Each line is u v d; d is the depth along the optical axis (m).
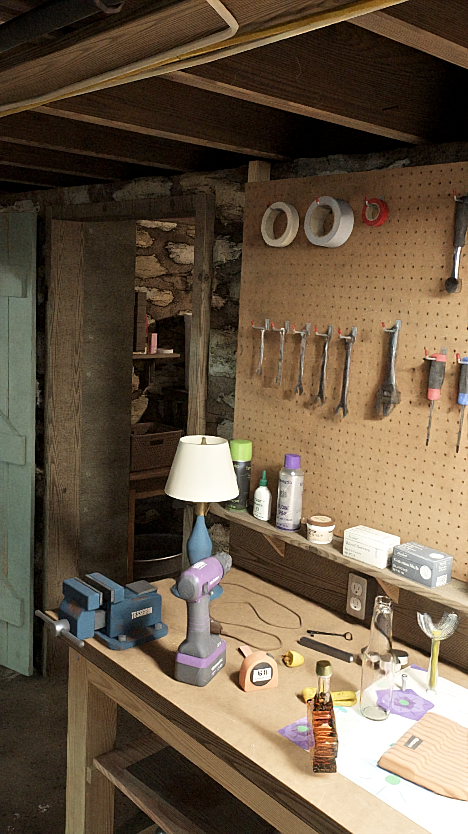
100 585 1.738
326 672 1.302
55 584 3.293
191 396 2.445
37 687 3.257
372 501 1.867
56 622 1.687
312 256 1.957
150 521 4.808
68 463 3.245
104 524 3.474
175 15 0.931
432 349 1.711
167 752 1.892
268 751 1.375
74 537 3.320
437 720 1.456
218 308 2.352
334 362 1.926
